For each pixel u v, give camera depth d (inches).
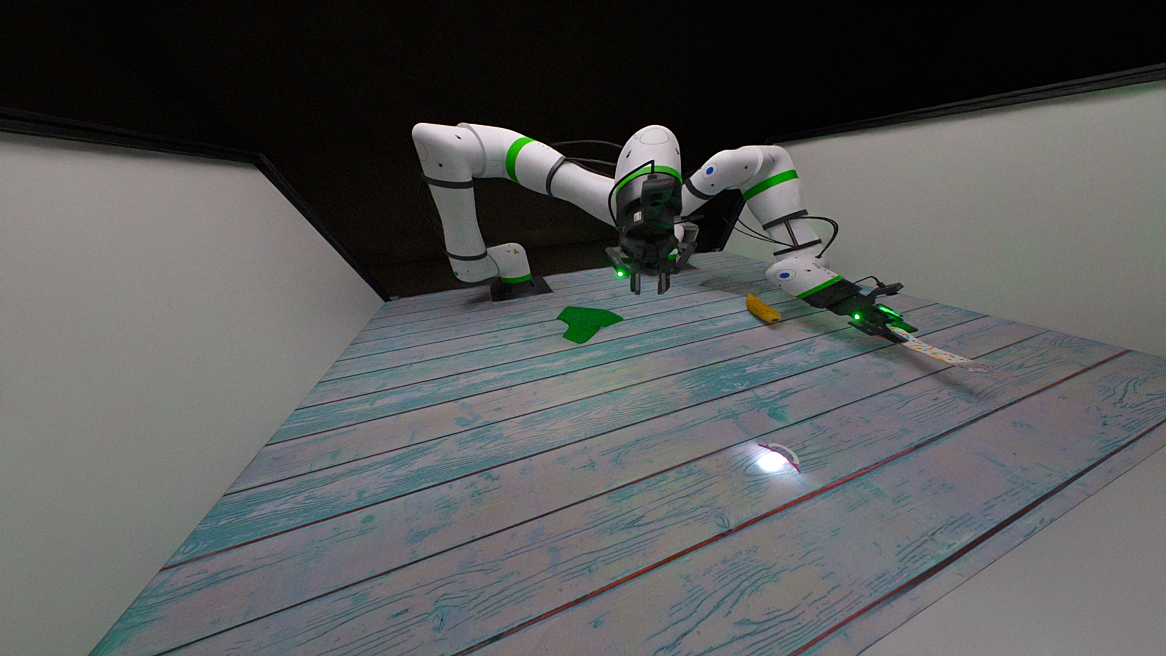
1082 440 14.27
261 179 24.80
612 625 9.37
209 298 17.18
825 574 10.20
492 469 14.90
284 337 21.48
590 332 27.80
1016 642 7.01
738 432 16.04
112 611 10.23
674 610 9.60
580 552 11.29
